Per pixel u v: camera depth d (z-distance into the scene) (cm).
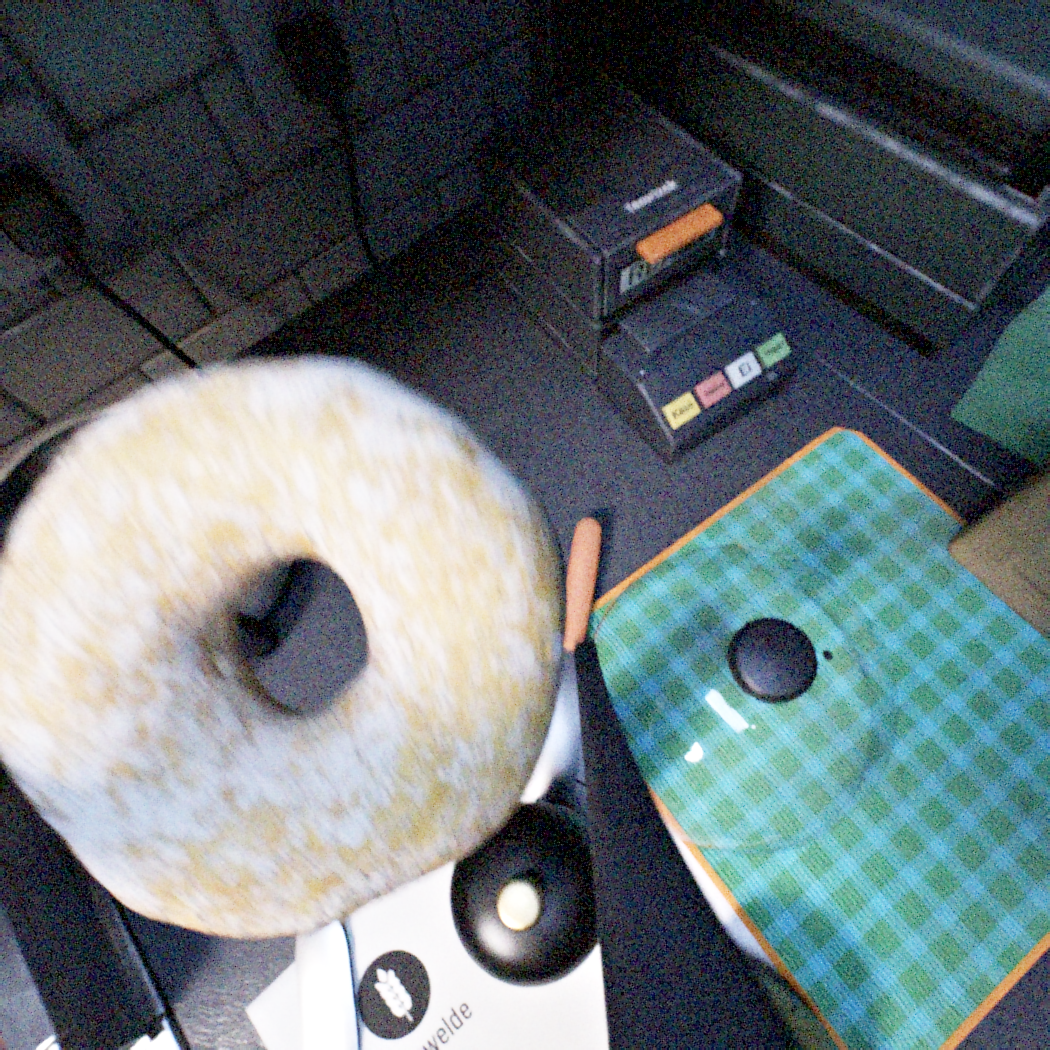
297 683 42.8
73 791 9.0
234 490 9.0
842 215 47.2
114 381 50.0
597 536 43.8
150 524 9.0
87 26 34.7
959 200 40.2
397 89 48.7
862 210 45.7
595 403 50.7
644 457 48.4
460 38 49.3
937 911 35.1
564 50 54.1
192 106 40.5
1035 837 36.2
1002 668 40.2
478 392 51.8
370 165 51.6
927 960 34.2
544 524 10.1
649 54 56.8
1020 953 34.1
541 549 9.7
